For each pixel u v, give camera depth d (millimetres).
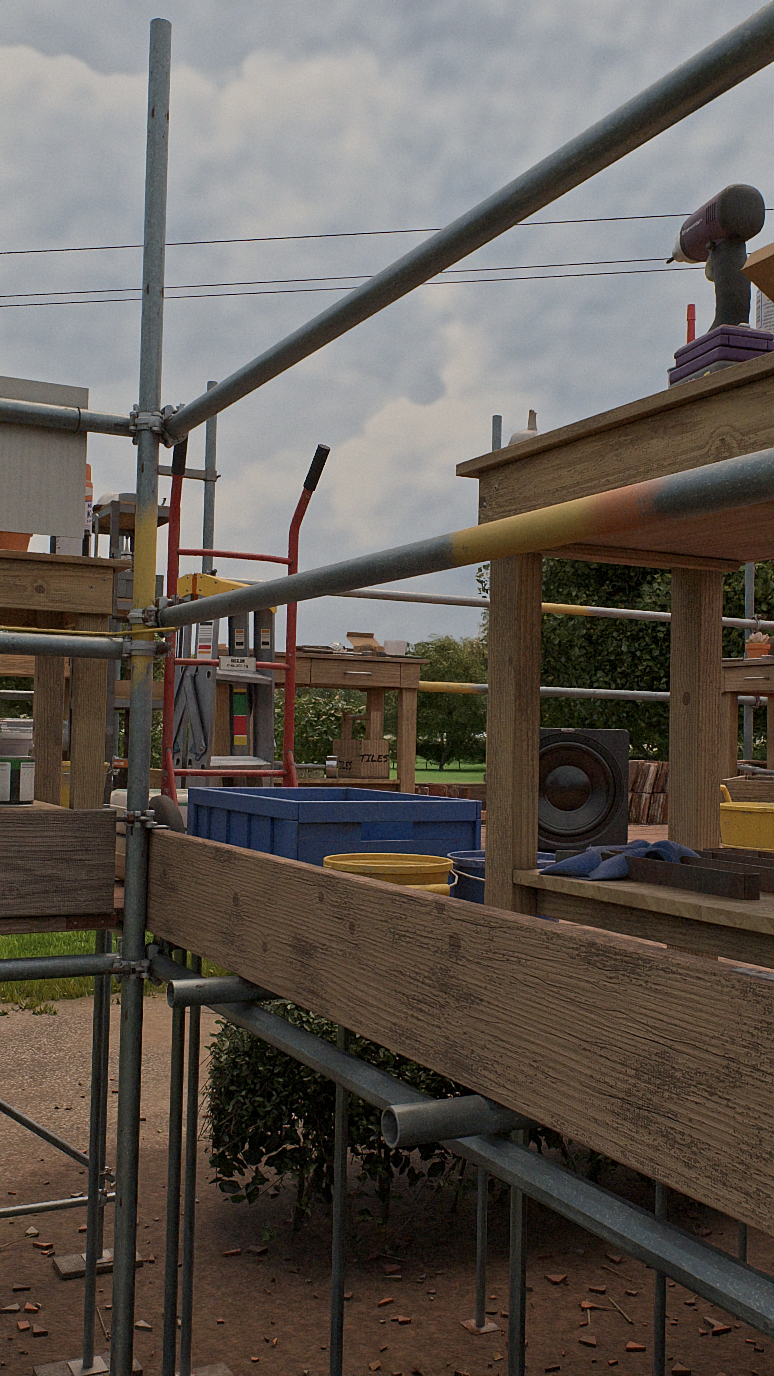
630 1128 1323
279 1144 7318
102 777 3000
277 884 2184
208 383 5851
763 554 1872
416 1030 1734
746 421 1366
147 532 2847
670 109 1356
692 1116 1240
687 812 1956
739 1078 1185
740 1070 1185
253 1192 7416
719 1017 1212
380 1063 7282
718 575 1966
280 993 2154
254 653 4573
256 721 4589
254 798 2506
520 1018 1511
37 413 2799
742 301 1508
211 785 4175
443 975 1674
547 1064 1459
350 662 5533
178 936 2641
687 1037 1251
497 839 1814
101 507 6032
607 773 4563
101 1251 7010
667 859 1681
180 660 3261
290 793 2964
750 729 7267
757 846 3343
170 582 3261
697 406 1437
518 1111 1508
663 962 1286
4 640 2755
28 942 17465
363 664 5562
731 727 5628
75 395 2887
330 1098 7219
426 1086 7446
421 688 6240
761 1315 1160
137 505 2856
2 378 2814
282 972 2150
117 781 5947
